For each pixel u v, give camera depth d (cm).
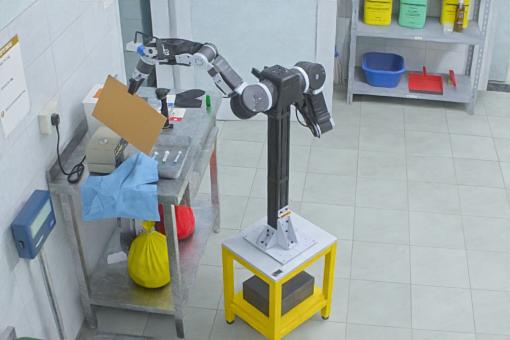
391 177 406.9
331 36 426.8
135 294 298.2
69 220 271.6
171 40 241.5
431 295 322.7
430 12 476.3
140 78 247.8
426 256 346.7
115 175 261.4
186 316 314.3
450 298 320.5
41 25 244.6
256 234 287.7
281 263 273.2
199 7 422.8
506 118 466.3
